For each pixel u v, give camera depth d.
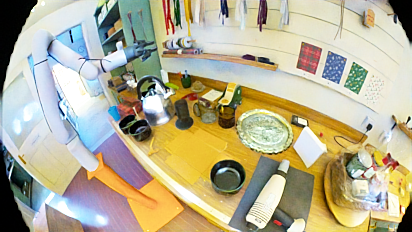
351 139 0.480
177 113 0.603
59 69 3.137
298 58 0.501
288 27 0.434
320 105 0.572
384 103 0.233
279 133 0.585
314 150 0.383
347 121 0.484
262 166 0.462
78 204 0.861
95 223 0.762
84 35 0.898
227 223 0.320
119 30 0.735
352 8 0.151
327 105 0.540
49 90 0.190
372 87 0.272
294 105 0.668
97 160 0.503
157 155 0.533
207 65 0.892
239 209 0.350
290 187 0.378
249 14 0.495
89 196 1.009
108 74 1.551
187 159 0.512
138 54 0.462
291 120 0.639
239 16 0.464
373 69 0.228
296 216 0.293
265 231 0.280
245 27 0.557
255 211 0.290
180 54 0.804
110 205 0.998
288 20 0.386
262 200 0.312
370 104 0.316
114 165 1.439
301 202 0.325
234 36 0.627
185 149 0.552
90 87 3.074
